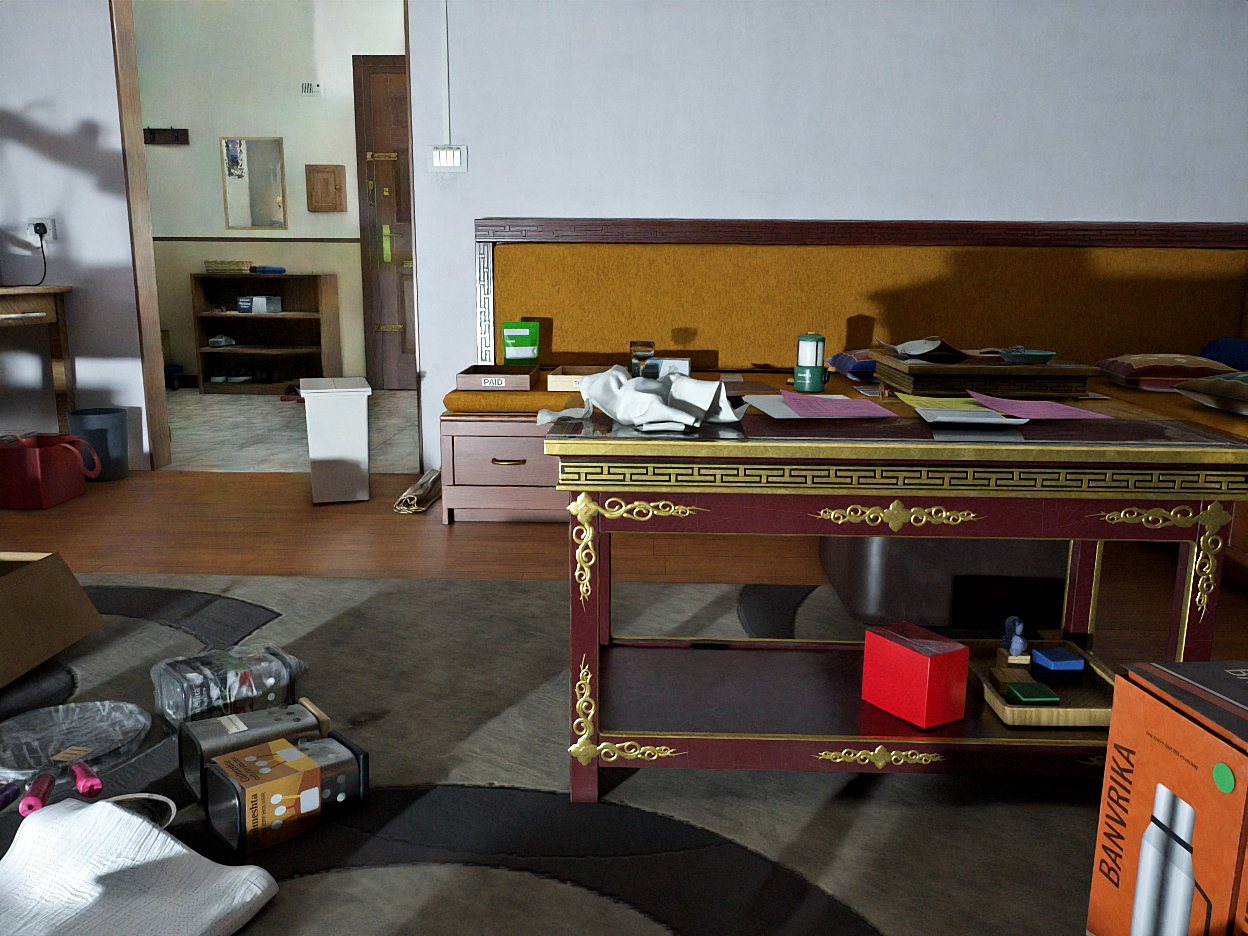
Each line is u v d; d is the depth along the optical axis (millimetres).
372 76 6536
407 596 2598
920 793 1642
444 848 1475
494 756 1754
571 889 1381
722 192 3901
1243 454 1428
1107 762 1062
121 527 3284
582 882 1397
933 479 1468
